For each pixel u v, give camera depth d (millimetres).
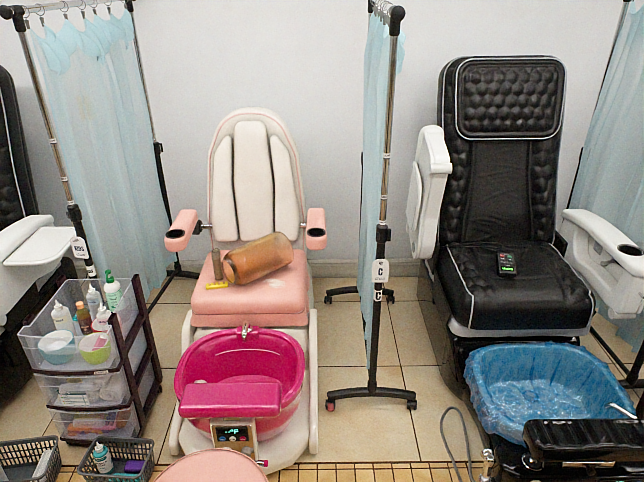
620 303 1873
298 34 2388
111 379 1883
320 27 2372
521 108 2135
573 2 2323
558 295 1937
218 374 2093
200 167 2732
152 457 1974
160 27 2369
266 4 2321
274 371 2105
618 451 1433
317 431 1937
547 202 2252
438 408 2179
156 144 2563
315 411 1988
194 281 3074
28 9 1587
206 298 2054
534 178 2255
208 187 2346
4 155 2171
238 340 2070
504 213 2279
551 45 2419
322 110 2575
